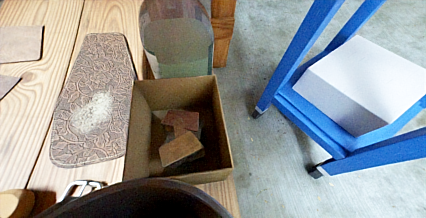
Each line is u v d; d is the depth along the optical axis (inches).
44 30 23.07
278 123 31.76
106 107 18.33
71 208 6.15
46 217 6.02
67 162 15.72
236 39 42.04
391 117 18.52
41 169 15.62
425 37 43.32
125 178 10.83
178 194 7.39
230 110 32.61
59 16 24.39
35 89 19.16
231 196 15.03
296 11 47.54
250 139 30.01
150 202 9.62
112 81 19.90
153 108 17.95
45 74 20.08
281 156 28.89
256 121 31.74
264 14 46.71
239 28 43.90
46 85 19.45
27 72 20.08
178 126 14.61
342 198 26.60
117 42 22.75
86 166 15.78
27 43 21.72
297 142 30.20
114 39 22.96
